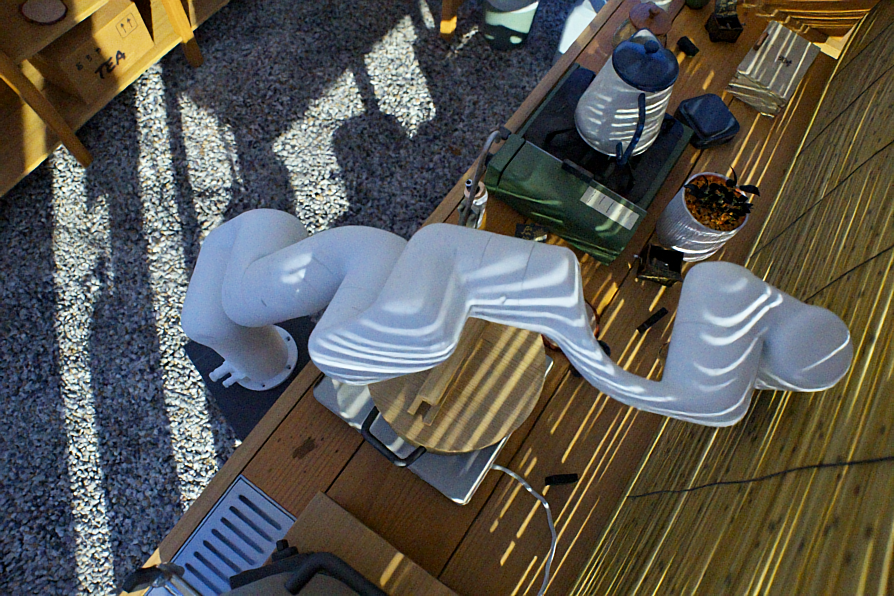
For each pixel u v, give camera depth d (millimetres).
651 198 1030
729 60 1270
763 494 508
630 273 1041
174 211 1850
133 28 1798
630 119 937
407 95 2096
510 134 1072
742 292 462
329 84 2090
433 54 2182
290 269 625
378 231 631
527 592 826
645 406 476
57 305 1705
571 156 1048
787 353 457
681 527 631
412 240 539
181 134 1971
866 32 1229
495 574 833
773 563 424
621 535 787
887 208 612
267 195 1915
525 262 501
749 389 459
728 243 1079
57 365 1638
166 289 1748
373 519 852
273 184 1916
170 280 1759
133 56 1862
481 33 2248
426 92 2128
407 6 2269
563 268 494
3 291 1705
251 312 686
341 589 606
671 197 1111
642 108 874
